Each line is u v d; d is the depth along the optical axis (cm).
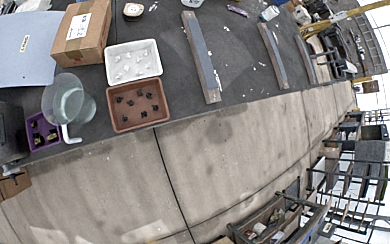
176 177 137.6
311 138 240.0
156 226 126.5
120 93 39.1
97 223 103.4
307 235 94.0
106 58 33.7
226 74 53.4
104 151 113.4
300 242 89.5
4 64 13.2
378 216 63.9
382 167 100.0
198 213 144.6
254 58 60.0
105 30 33.0
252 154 174.1
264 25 61.4
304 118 229.2
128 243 113.0
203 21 50.8
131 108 40.3
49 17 23.2
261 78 60.8
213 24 52.6
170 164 136.0
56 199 88.0
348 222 118.9
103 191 110.1
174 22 46.2
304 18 228.0
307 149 232.2
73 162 100.6
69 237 86.0
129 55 38.8
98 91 36.7
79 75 34.1
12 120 18.4
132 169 122.3
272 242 116.3
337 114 332.2
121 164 118.8
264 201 183.3
